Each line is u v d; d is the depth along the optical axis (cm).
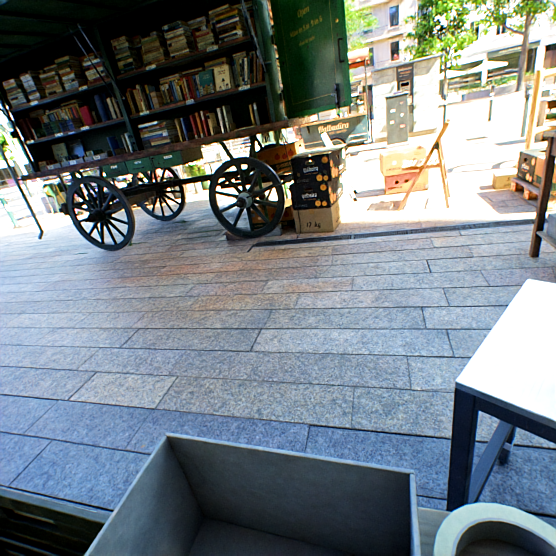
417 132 943.8
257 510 27.4
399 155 393.3
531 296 73.6
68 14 261.5
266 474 24.6
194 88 319.4
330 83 263.9
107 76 328.1
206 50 288.3
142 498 23.4
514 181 331.9
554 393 50.7
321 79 269.8
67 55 352.9
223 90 305.7
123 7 278.0
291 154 348.5
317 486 23.4
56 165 389.6
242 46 298.2
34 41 310.0
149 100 325.8
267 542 28.1
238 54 301.2
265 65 274.9
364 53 686.3
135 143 342.9
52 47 353.3
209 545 28.8
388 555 24.8
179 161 324.1
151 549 24.1
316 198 322.5
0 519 54.5
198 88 318.5
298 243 321.7
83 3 242.0
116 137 381.7
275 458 23.3
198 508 29.9
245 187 342.9
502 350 60.7
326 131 806.5
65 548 52.4
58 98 347.3
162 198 520.6
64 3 237.2
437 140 310.0
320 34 254.0
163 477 25.6
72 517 44.4
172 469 26.6
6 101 367.1
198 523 29.9
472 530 25.0
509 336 63.6
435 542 24.2
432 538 26.5
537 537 23.5
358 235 311.0
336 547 26.5
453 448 63.2
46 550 55.4
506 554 24.7
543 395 50.8
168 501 26.1
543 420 48.1
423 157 389.8
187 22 300.3
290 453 22.7
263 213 373.7
